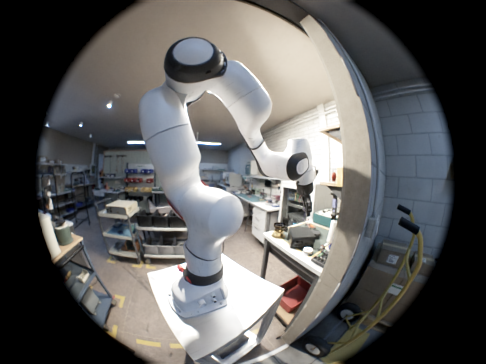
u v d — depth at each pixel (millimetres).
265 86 1301
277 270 1352
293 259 589
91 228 1136
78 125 898
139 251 1110
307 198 470
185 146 211
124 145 3615
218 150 5867
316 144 1691
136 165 2430
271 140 2808
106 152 2005
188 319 169
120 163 2265
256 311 231
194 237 229
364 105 271
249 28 470
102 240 1052
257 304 261
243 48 703
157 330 278
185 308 193
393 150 648
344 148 329
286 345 289
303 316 335
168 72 131
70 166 1157
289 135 2252
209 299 242
